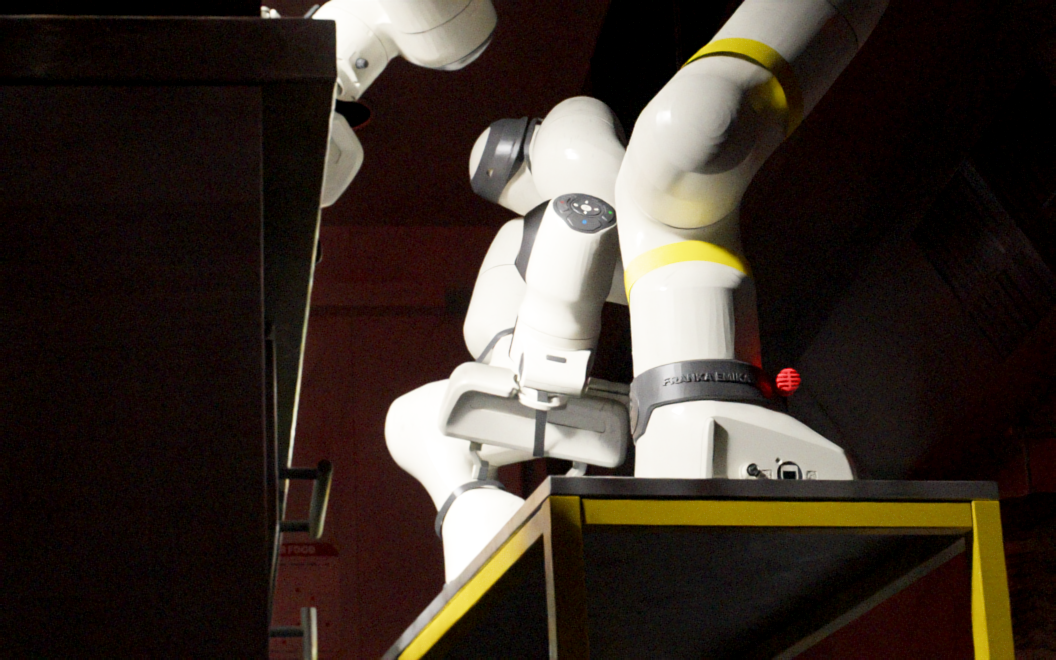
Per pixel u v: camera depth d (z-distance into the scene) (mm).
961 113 5606
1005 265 5789
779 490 2121
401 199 6885
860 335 6662
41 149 1428
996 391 6215
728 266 2350
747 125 2298
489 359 3149
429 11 2613
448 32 2632
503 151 3175
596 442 2832
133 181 1434
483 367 2822
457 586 2348
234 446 1397
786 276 6772
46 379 1385
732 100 2298
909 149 6007
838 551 2311
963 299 6060
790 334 7179
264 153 1566
